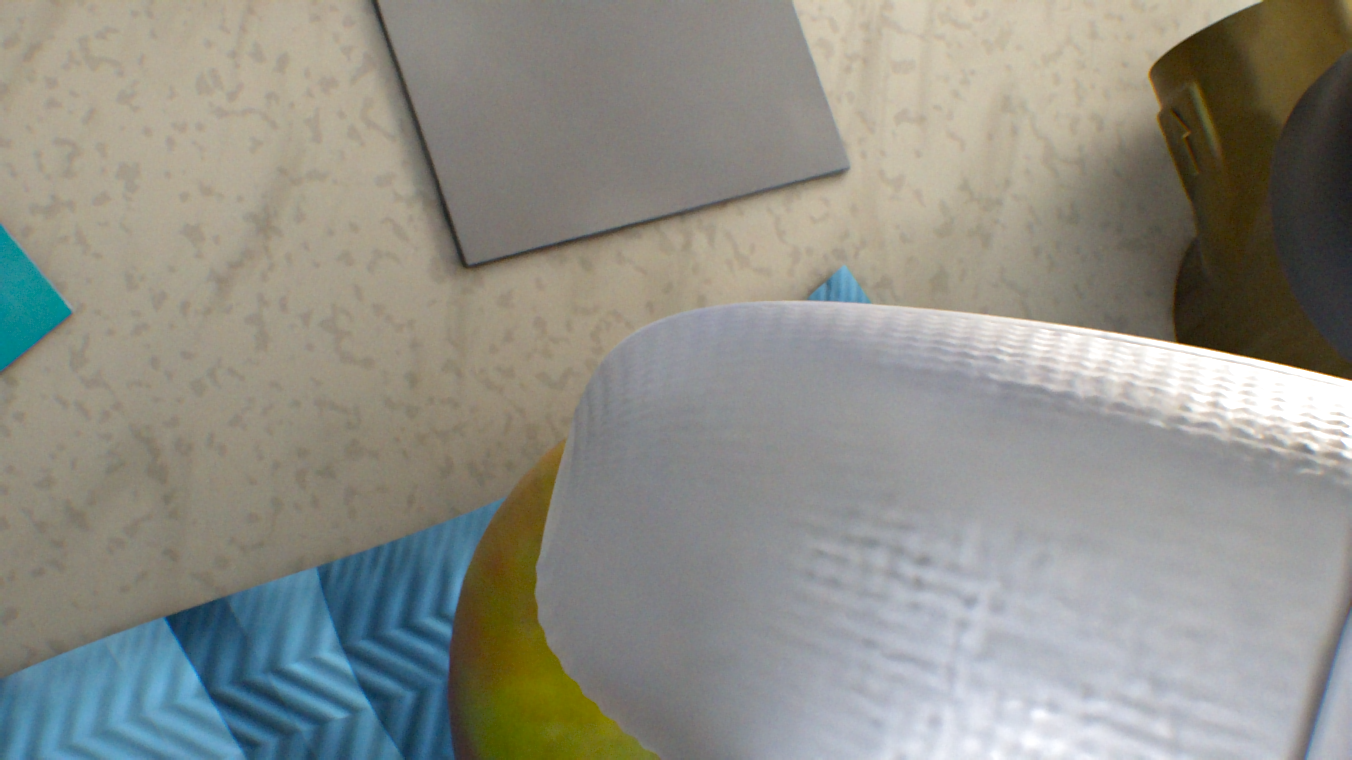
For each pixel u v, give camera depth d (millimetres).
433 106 425
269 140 415
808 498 147
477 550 381
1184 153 453
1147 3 477
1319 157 414
